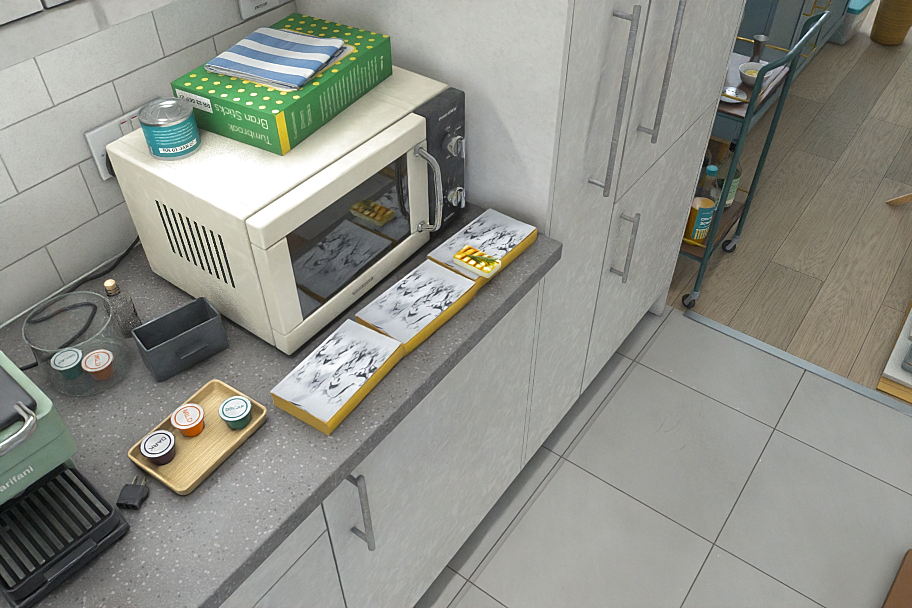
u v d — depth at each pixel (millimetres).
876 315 2493
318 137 1098
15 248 1143
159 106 1055
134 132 1108
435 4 1200
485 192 1377
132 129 1213
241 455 1001
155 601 856
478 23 1171
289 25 1227
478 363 1344
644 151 1615
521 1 1102
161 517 934
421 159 1181
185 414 1011
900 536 1909
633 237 1680
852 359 2350
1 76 1023
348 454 1002
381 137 1101
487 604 1782
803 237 2795
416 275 1223
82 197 1200
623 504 1977
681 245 2415
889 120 3415
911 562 1830
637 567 1849
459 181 1308
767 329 2446
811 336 2423
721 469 2055
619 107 1282
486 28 1167
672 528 1926
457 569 1845
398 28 1277
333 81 1105
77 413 1053
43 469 791
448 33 1218
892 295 2564
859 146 3255
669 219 2044
